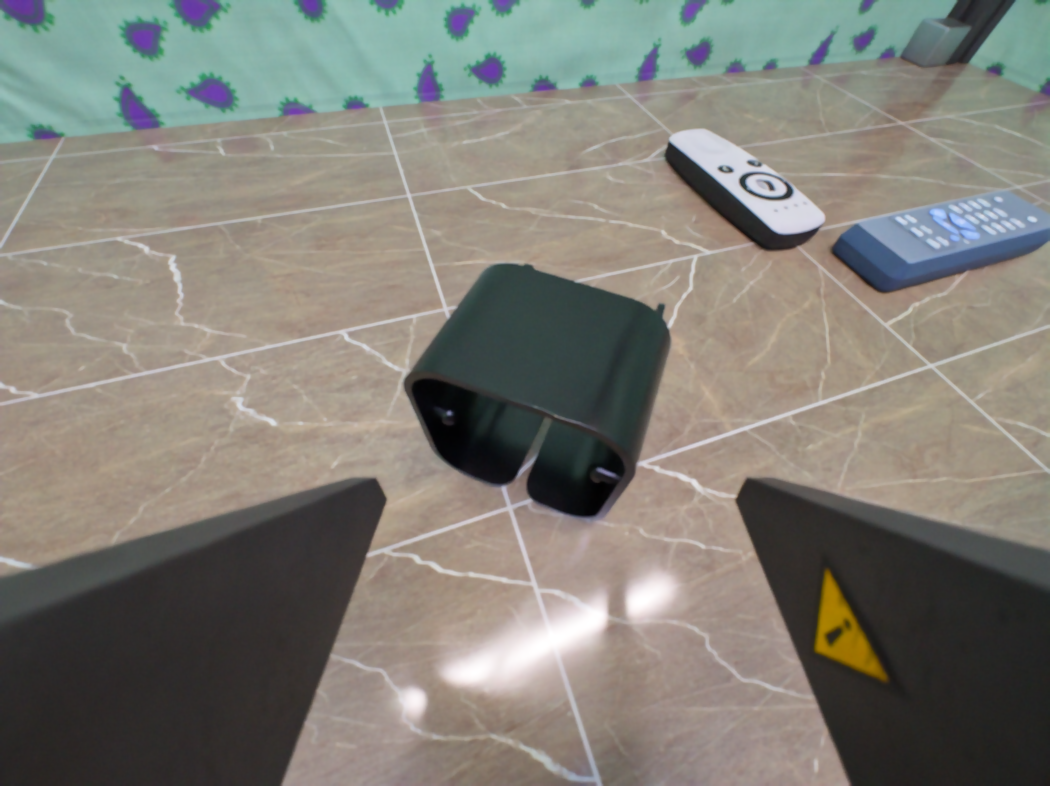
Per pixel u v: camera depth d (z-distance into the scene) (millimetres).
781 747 124
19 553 145
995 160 351
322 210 268
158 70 295
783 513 79
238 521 60
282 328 209
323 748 119
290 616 66
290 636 66
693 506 165
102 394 183
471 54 351
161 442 171
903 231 244
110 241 242
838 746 64
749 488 93
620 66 399
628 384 108
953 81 457
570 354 111
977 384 208
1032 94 445
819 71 457
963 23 462
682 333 219
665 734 124
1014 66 461
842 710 63
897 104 412
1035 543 163
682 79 425
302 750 119
